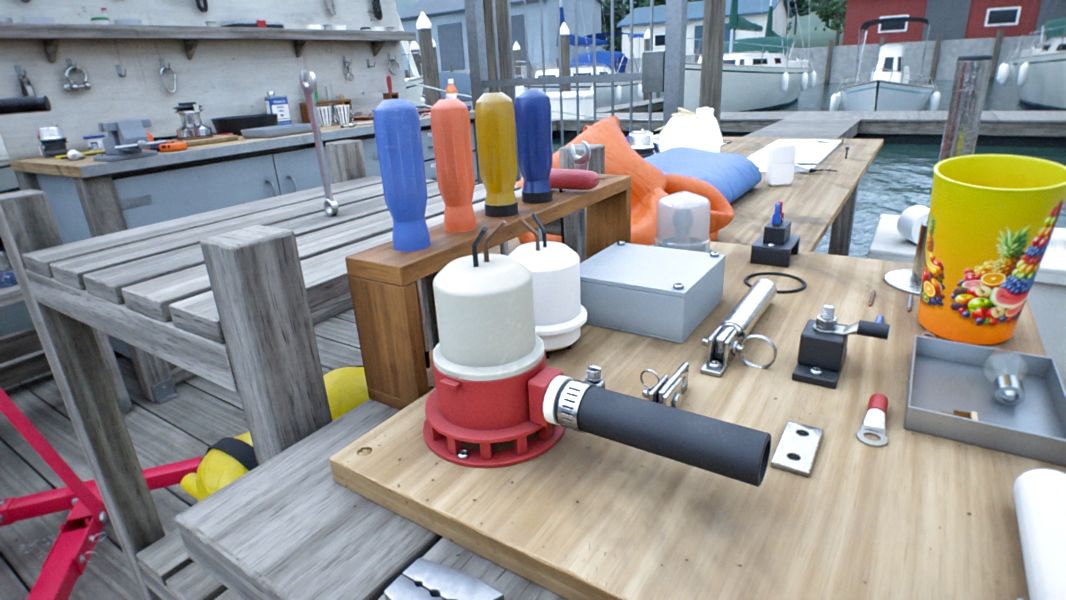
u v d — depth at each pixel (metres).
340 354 2.503
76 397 0.684
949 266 0.420
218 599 0.688
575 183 0.562
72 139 2.368
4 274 1.898
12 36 2.037
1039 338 0.439
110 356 2.057
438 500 0.308
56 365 0.673
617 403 0.306
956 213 0.401
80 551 1.308
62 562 1.268
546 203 0.534
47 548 1.493
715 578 0.251
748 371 0.418
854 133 10.495
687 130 1.907
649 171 0.922
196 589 0.703
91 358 0.691
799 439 0.333
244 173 2.362
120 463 0.737
